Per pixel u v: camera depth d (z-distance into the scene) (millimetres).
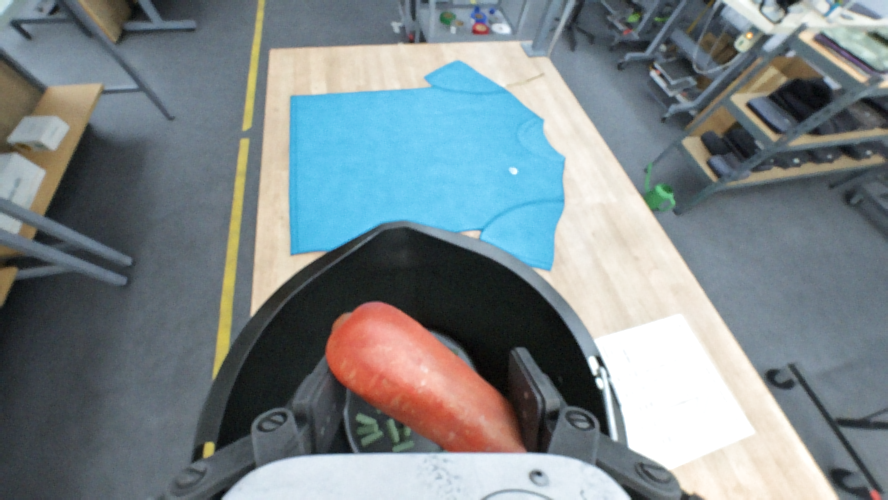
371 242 289
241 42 2328
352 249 277
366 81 815
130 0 2385
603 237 632
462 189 655
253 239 1524
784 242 1830
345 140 695
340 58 856
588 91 2418
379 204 616
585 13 3097
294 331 277
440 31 1763
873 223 1982
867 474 1120
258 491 63
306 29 2493
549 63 941
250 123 1914
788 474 448
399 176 657
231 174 1708
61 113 1501
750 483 438
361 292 335
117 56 1506
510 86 862
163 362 1222
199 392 1183
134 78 1614
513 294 303
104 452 1066
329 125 714
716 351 532
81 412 1116
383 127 727
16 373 1156
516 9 3000
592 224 646
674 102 2454
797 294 1654
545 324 285
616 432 222
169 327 1288
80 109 1525
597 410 235
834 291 1686
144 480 1040
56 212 1499
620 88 2481
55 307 1284
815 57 1182
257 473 68
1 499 981
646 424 464
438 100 797
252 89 2073
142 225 1507
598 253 611
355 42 2462
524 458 73
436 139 723
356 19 2639
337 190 624
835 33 1176
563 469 69
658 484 77
